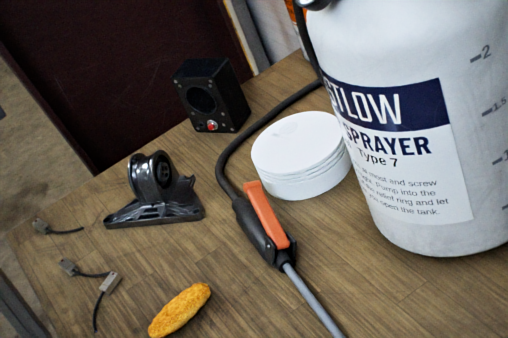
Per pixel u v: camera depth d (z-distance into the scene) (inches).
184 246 39.71
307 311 33.71
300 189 38.93
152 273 38.97
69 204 46.08
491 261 32.41
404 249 34.53
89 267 41.00
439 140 28.94
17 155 130.39
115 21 58.46
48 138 131.22
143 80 61.40
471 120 28.58
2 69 159.49
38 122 136.76
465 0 26.56
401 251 34.50
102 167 62.64
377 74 27.80
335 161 38.77
